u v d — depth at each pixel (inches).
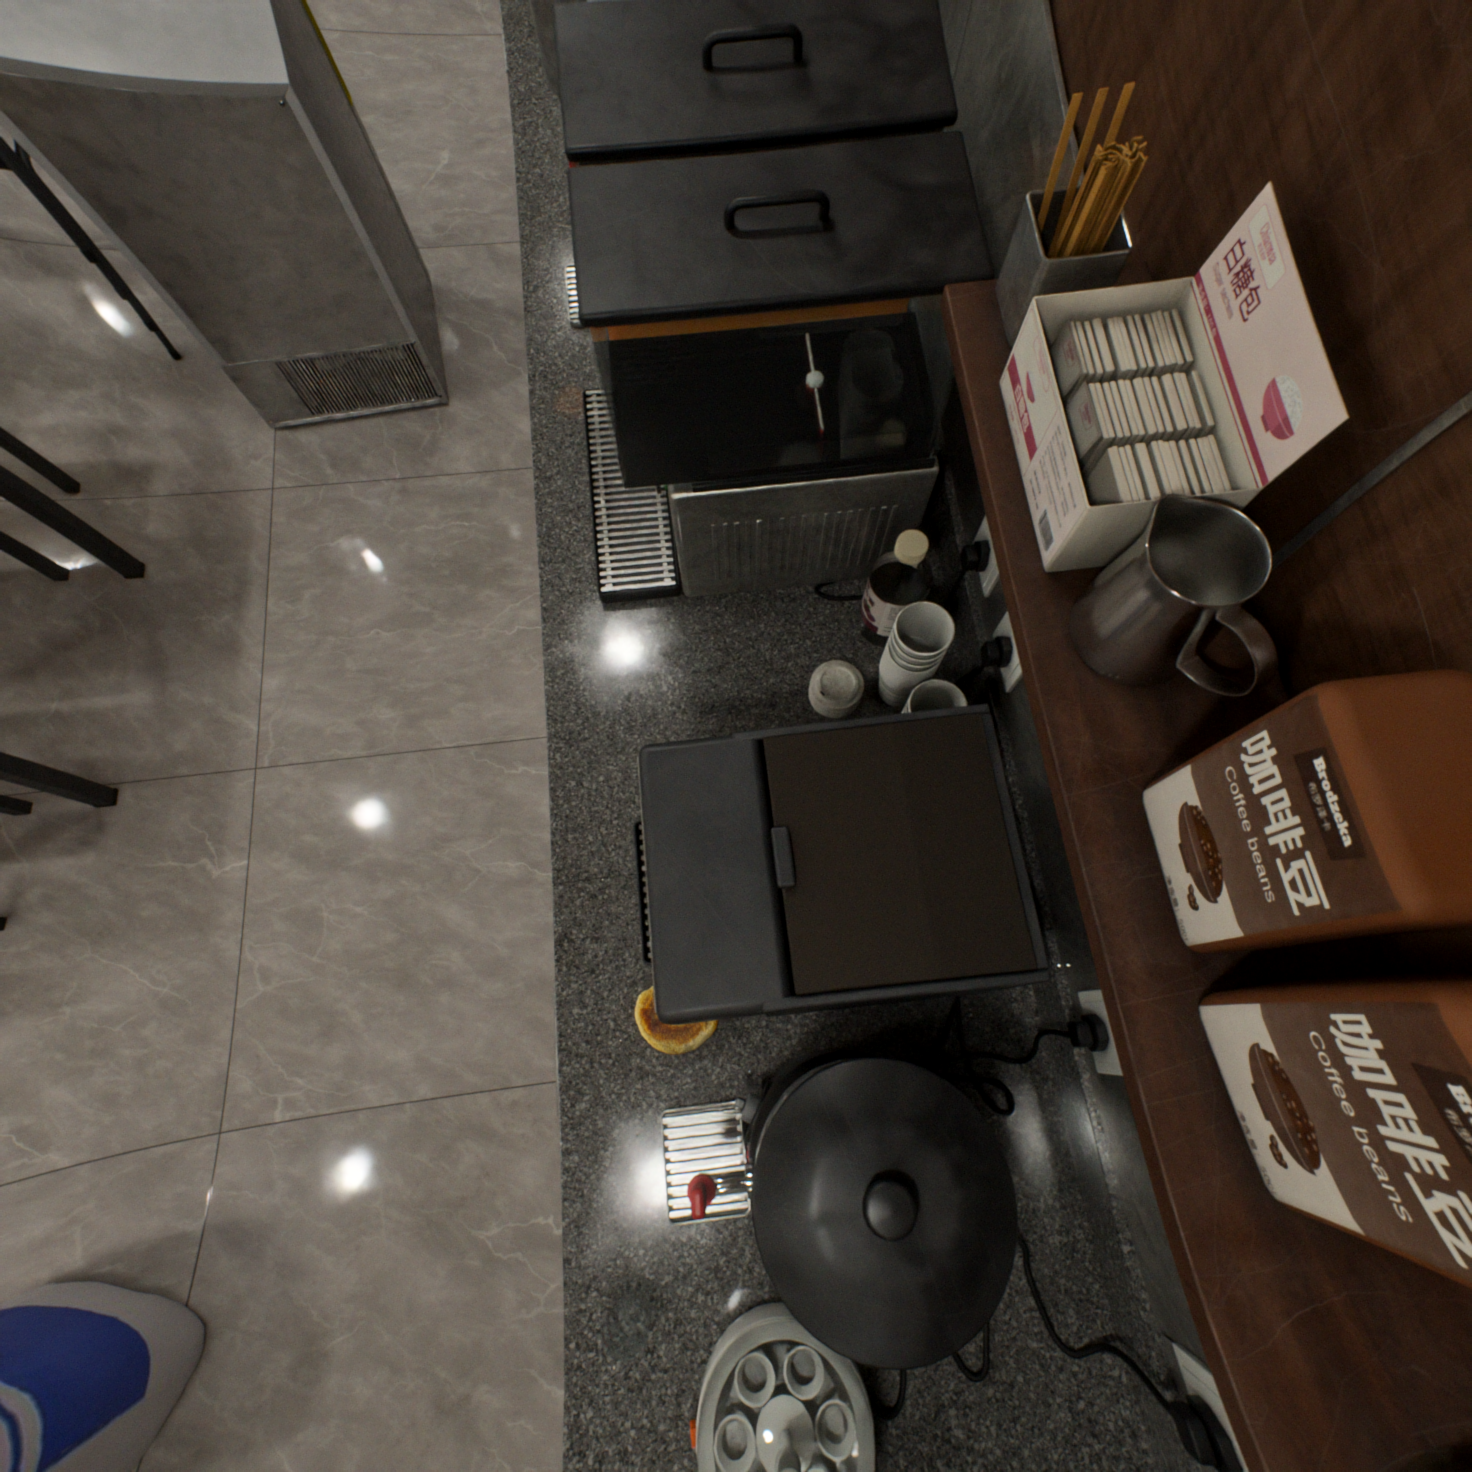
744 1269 42.96
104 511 97.11
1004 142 40.62
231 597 93.91
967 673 49.10
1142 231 30.54
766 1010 33.26
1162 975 22.29
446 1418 71.30
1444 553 20.06
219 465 99.12
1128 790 23.82
